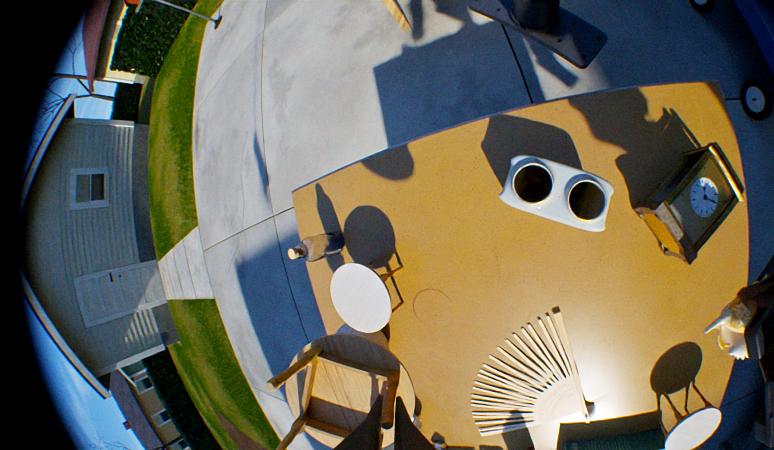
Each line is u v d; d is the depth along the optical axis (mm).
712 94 176
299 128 1340
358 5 1092
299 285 1514
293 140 1369
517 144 289
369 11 1076
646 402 261
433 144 325
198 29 1958
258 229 1610
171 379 4772
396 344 394
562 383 297
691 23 529
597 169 260
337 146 1254
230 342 2200
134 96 4163
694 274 224
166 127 2524
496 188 306
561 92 856
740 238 188
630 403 271
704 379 220
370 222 376
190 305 2642
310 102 1288
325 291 432
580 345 293
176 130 2255
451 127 318
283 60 1342
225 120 1680
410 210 350
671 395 244
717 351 211
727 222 196
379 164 357
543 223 293
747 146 545
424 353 378
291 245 1486
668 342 245
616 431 281
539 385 313
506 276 318
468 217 324
